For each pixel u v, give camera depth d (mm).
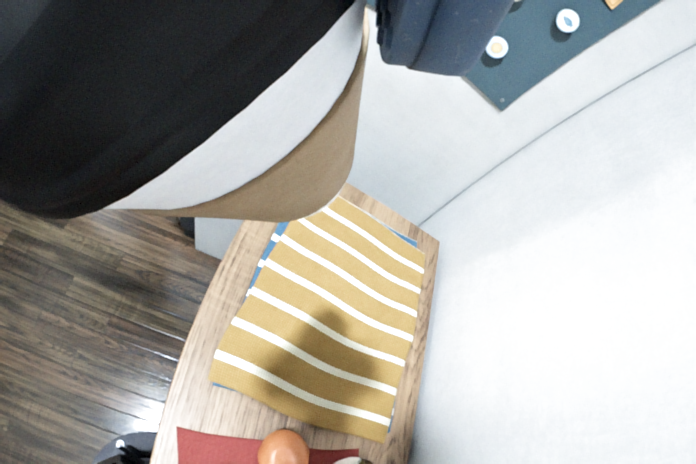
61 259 665
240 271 360
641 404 229
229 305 345
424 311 547
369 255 490
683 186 222
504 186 518
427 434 483
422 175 622
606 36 240
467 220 593
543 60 315
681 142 222
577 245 344
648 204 262
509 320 413
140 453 758
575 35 257
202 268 1029
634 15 189
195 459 288
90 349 727
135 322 845
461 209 629
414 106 459
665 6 157
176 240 970
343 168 70
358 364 440
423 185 651
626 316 266
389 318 490
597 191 331
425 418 501
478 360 442
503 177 530
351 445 414
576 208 358
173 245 961
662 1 153
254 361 349
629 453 225
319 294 422
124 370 800
